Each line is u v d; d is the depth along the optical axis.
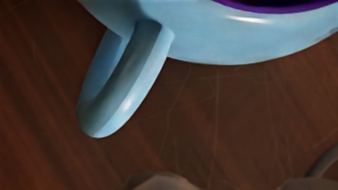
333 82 0.230
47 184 0.207
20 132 0.204
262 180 0.225
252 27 0.156
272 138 0.225
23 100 0.203
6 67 0.202
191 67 0.217
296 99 0.227
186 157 0.218
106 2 0.163
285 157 0.227
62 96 0.206
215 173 0.221
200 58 0.175
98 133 0.168
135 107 0.160
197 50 0.168
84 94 0.184
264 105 0.224
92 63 0.194
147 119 0.214
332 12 0.160
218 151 0.221
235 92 0.221
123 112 0.159
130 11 0.160
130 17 0.163
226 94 0.220
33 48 0.203
